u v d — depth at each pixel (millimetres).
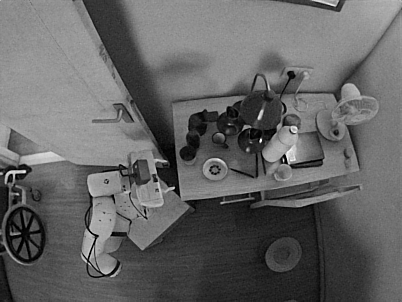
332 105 1137
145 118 1286
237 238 1585
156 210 1142
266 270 1484
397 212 693
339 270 1162
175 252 1551
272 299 1265
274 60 872
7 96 617
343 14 553
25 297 1262
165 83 974
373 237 861
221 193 979
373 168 904
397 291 531
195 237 1593
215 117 1102
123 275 1471
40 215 1619
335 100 1150
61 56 483
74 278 1427
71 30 386
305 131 1078
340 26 622
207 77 969
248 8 581
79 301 1342
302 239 1559
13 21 289
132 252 1545
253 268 1495
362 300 797
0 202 1145
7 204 1173
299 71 943
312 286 1399
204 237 1592
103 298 1378
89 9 481
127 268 1494
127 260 1519
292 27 664
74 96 699
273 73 971
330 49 775
